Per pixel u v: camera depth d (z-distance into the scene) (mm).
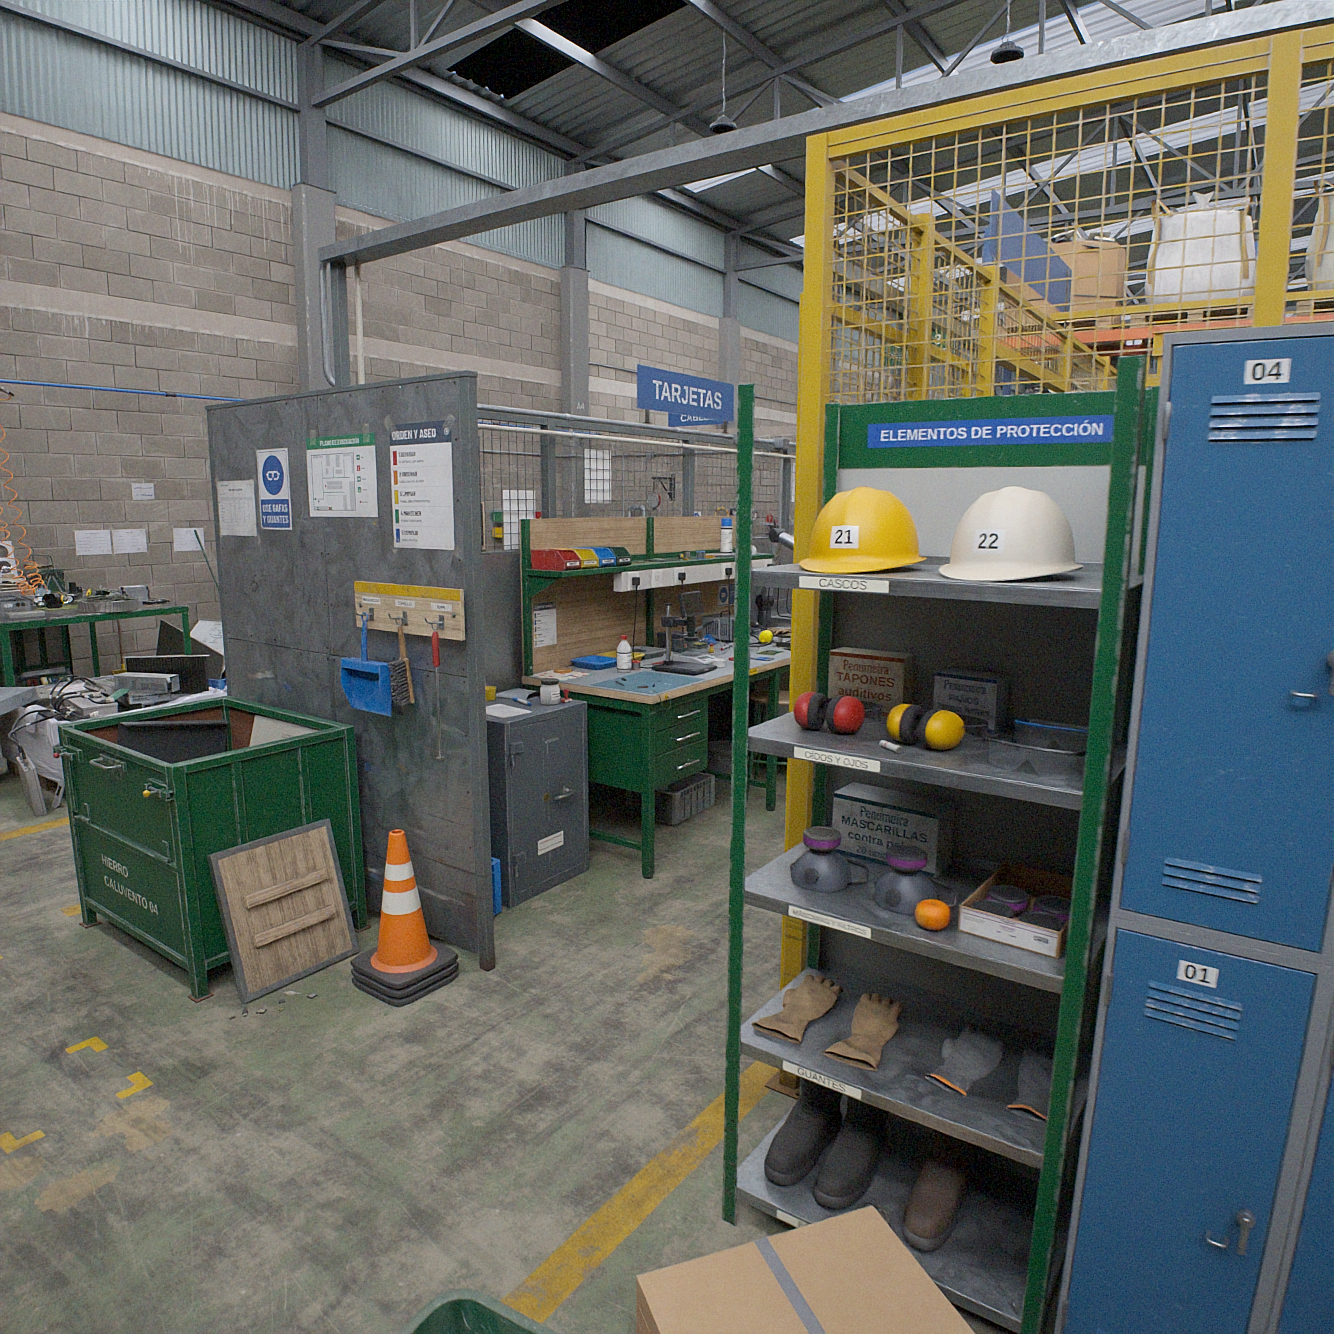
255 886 2891
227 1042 2601
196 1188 2021
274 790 2987
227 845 2867
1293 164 1507
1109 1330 1431
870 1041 1835
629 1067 2519
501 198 2584
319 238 9082
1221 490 1186
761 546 5748
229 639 3719
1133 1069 1357
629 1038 2660
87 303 7575
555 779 3664
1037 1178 1930
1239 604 1193
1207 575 1211
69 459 7617
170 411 8277
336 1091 2391
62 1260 1796
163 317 8117
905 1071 1761
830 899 1762
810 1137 1987
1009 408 1751
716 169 2267
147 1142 2167
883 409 1899
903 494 1901
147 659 5119
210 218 8354
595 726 3917
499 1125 2270
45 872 3787
